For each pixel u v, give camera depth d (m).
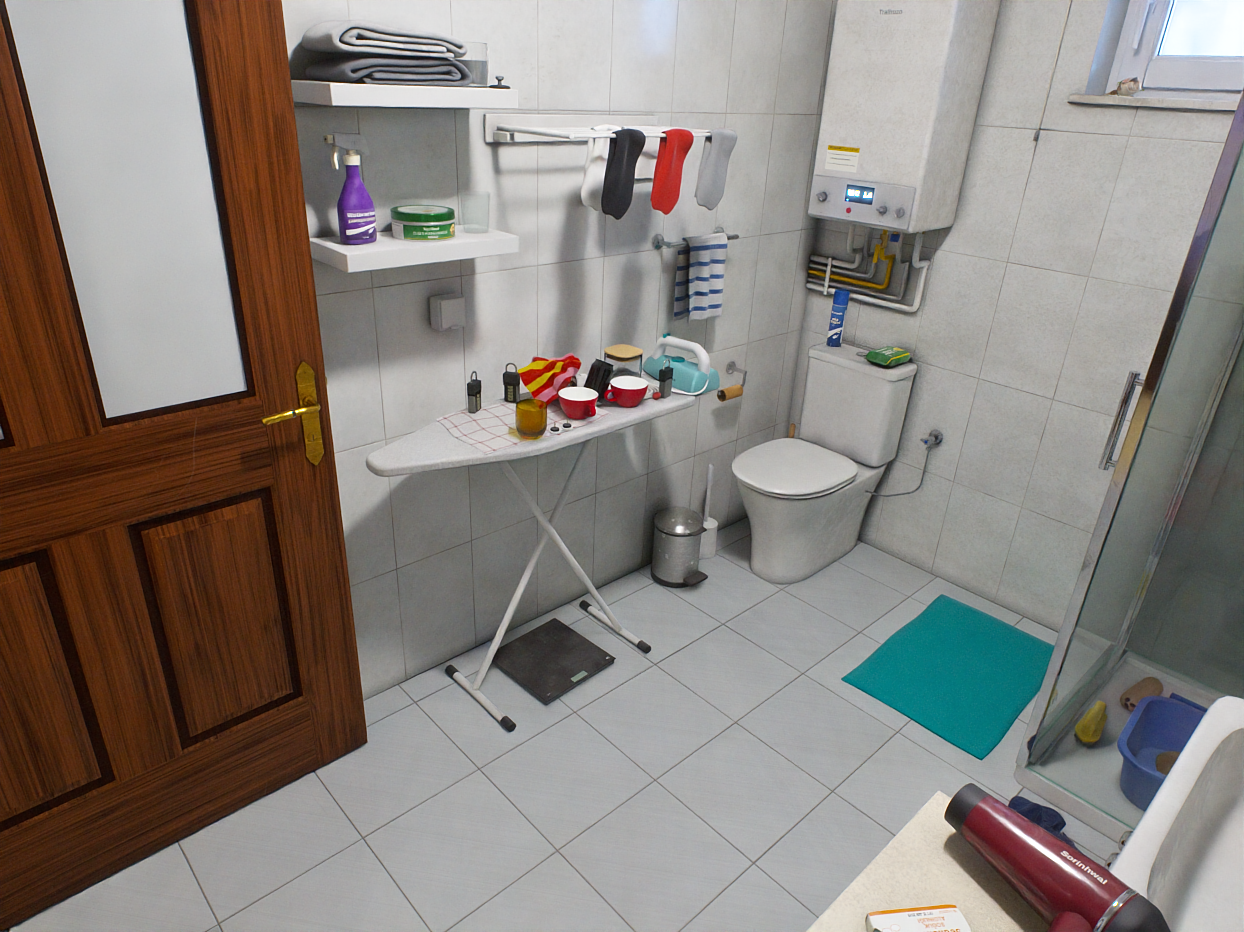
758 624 2.792
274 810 2.008
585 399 2.187
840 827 2.037
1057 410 2.634
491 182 2.072
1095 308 2.474
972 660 2.653
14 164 1.283
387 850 1.919
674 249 2.615
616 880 1.874
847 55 2.542
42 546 1.498
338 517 1.908
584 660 2.541
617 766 2.186
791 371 3.333
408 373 2.096
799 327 3.263
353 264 1.684
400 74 1.635
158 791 1.831
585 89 2.171
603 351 2.553
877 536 3.275
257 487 1.745
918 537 3.137
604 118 2.229
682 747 2.258
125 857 1.831
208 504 1.691
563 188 2.232
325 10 1.668
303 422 1.761
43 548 1.502
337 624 2.010
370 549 2.203
